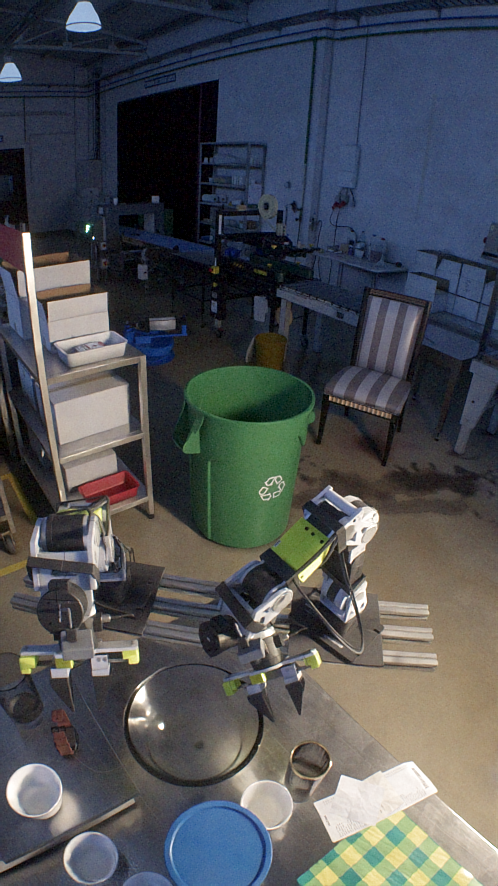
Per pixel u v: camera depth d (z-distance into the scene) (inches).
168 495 111.95
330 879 23.76
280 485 91.86
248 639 28.36
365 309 131.40
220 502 92.58
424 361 154.52
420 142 191.01
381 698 70.11
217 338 202.51
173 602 42.04
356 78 202.32
